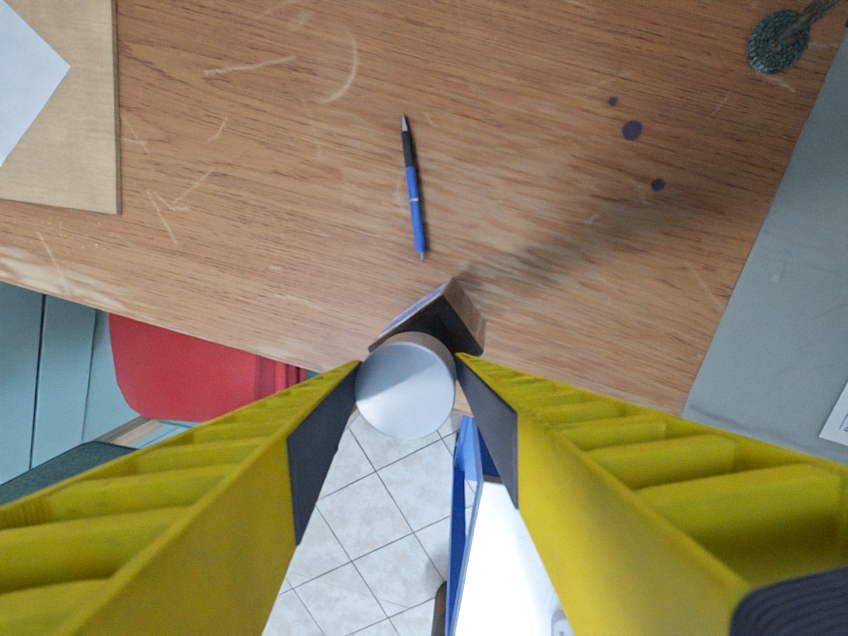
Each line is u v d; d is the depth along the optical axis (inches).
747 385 11.44
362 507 45.16
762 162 9.68
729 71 9.39
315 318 11.26
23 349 19.42
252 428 2.09
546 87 9.74
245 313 11.40
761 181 9.75
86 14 10.10
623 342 10.72
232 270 11.20
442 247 10.63
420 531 45.14
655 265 10.29
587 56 9.55
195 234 11.09
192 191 10.88
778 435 11.63
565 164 10.02
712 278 10.25
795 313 10.99
